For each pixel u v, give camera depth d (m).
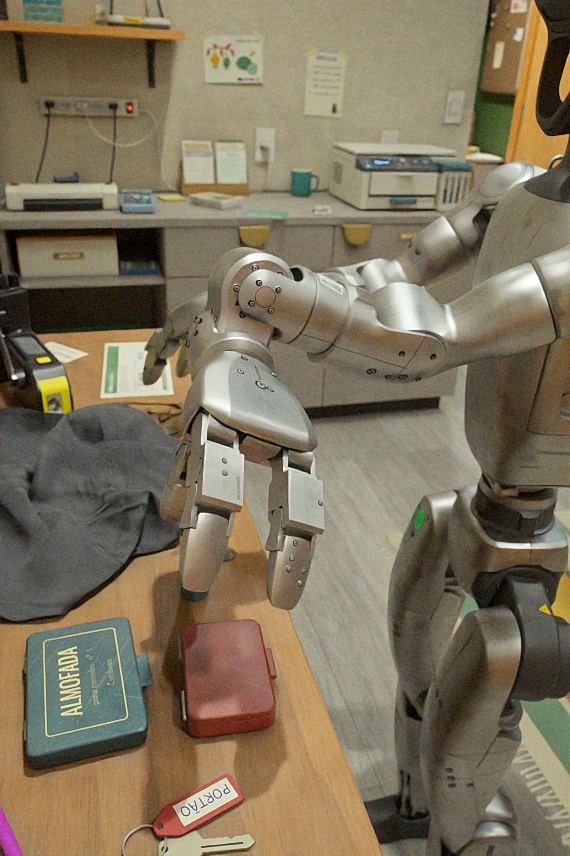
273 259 0.495
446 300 2.562
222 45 2.429
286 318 0.504
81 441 0.806
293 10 2.440
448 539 0.860
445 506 0.927
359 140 2.705
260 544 0.680
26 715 0.473
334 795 0.449
